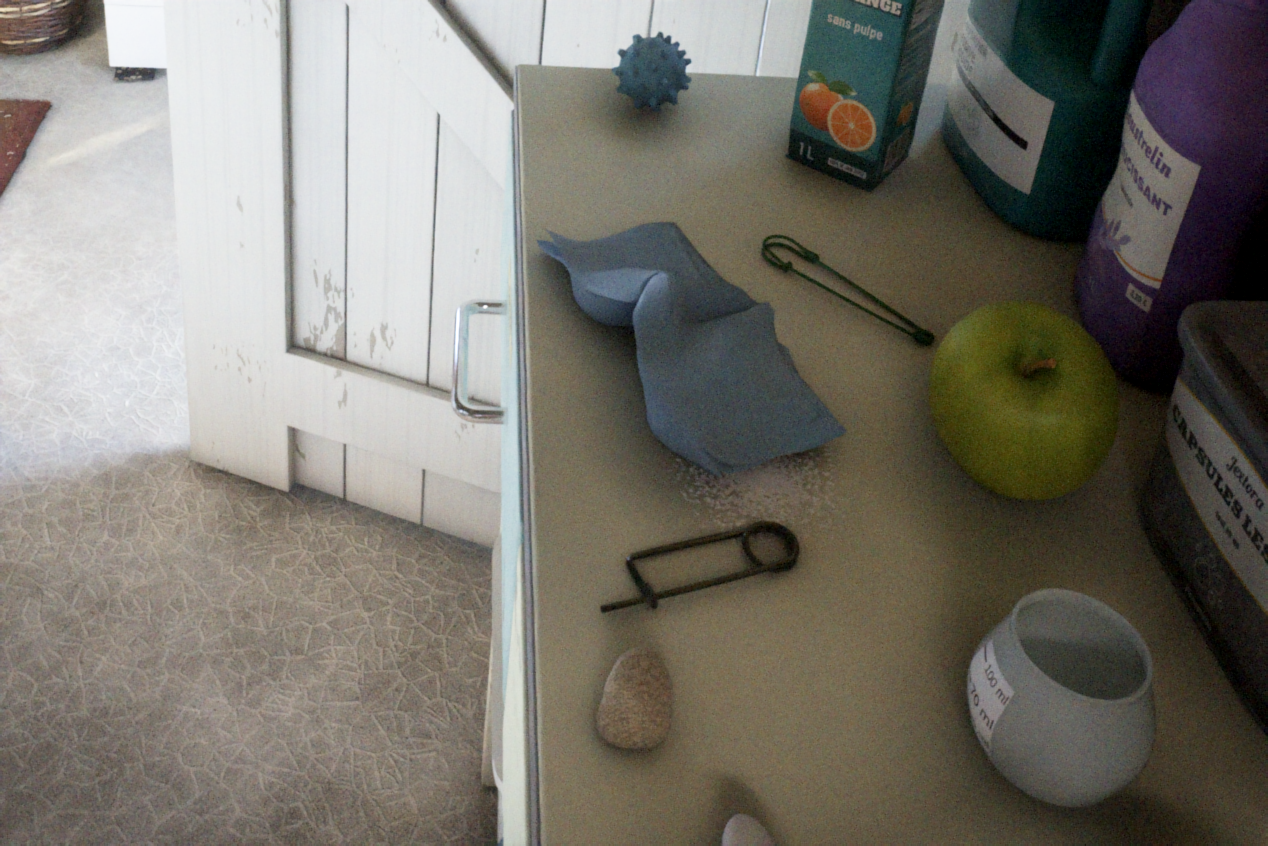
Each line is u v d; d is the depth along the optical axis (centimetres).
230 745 149.2
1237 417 59.6
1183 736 58.3
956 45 125.2
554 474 69.7
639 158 97.3
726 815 54.0
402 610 166.1
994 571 65.7
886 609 63.3
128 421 191.9
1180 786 56.2
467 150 149.6
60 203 237.8
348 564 171.9
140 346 206.0
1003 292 85.5
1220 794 56.0
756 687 59.3
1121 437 74.4
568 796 54.4
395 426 168.3
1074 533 68.1
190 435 182.7
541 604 62.5
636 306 75.4
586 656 60.2
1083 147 87.1
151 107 268.3
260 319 169.0
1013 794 55.5
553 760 55.7
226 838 140.0
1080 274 84.0
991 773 56.2
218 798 143.8
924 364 79.0
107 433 189.7
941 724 58.1
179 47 155.5
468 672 158.9
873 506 69.0
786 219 91.4
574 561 64.8
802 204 93.1
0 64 280.2
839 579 64.7
